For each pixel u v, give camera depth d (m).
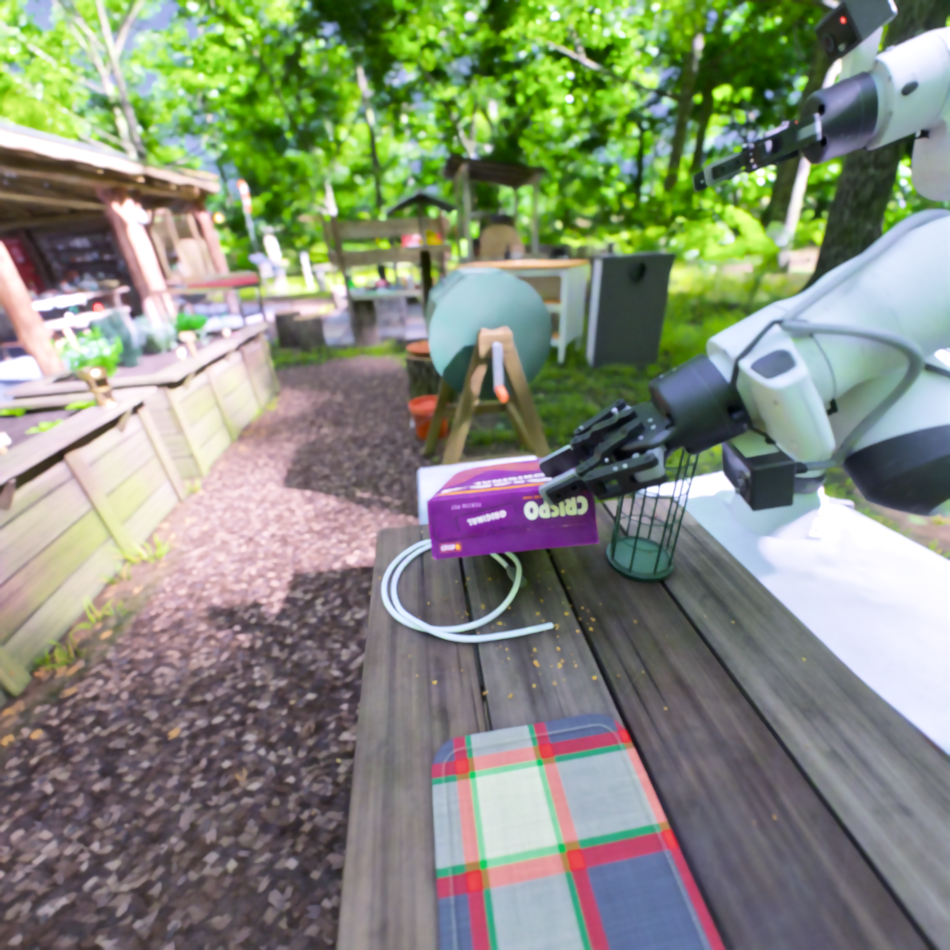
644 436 0.332
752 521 0.838
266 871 0.820
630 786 0.310
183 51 25.395
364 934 0.251
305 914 0.763
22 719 1.115
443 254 4.529
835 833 0.282
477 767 0.327
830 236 5.116
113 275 8.772
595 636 0.435
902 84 0.402
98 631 1.381
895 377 0.304
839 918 0.246
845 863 0.268
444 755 0.336
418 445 2.557
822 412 0.248
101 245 8.639
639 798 0.303
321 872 0.816
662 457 0.319
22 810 0.923
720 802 0.302
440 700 0.382
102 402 1.615
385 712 0.374
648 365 3.709
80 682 1.213
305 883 0.802
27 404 1.761
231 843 0.861
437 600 0.490
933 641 0.598
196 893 0.793
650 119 19.172
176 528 1.895
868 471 0.313
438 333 1.512
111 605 1.483
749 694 0.373
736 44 10.858
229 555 1.708
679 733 0.346
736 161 0.464
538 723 0.355
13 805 0.933
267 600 1.475
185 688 1.185
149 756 1.022
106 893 0.794
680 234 8.671
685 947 0.236
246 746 1.035
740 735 0.342
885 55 0.411
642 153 22.668
